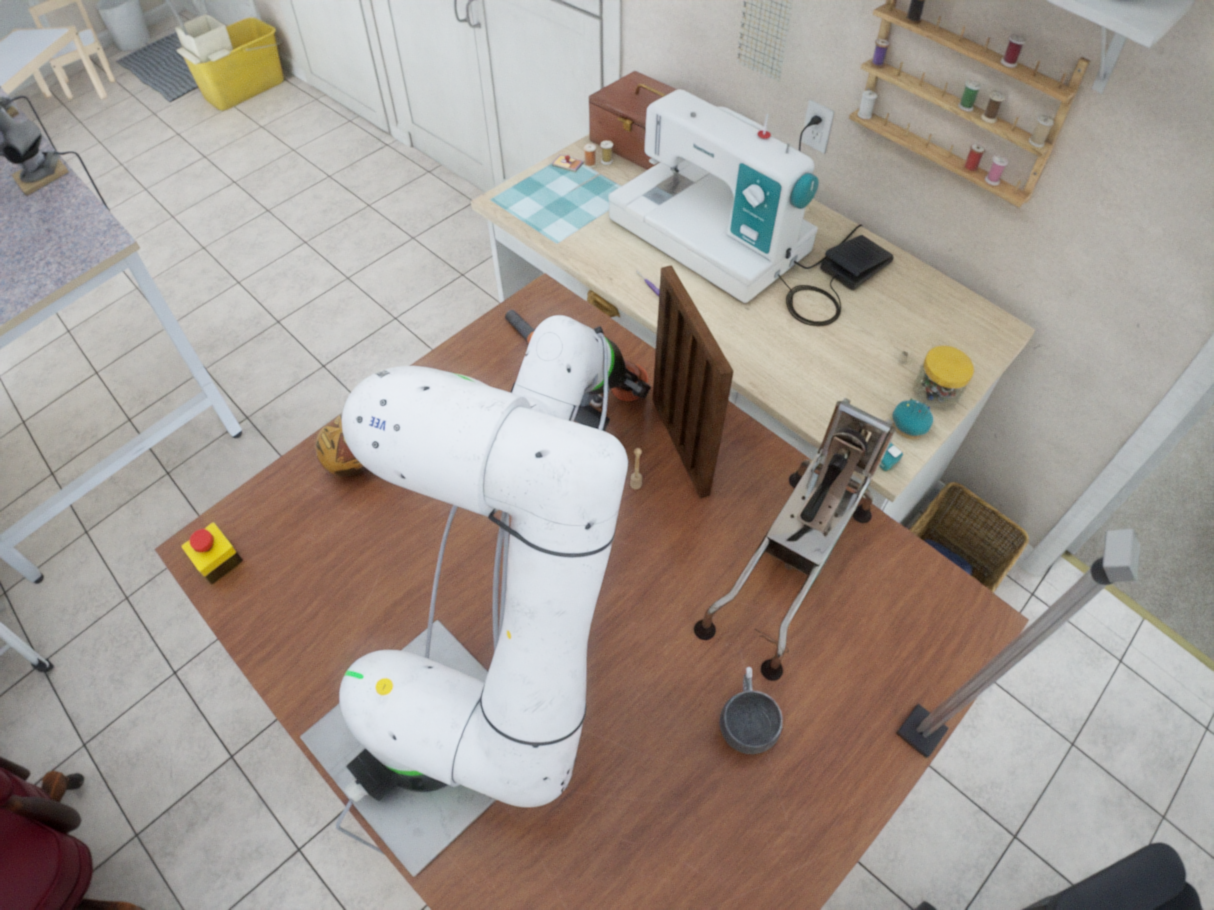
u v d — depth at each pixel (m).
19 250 1.784
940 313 1.658
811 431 1.480
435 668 0.989
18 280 1.718
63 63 3.572
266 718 1.917
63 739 1.869
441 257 2.881
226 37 3.326
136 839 1.734
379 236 2.958
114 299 2.804
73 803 1.776
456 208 3.044
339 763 1.139
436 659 1.234
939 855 1.708
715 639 1.259
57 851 1.345
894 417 1.462
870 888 1.674
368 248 2.919
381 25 2.851
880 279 1.718
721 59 1.856
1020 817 1.746
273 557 1.350
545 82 2.380
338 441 1.365
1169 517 2.210
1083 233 1.450
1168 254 1.338
